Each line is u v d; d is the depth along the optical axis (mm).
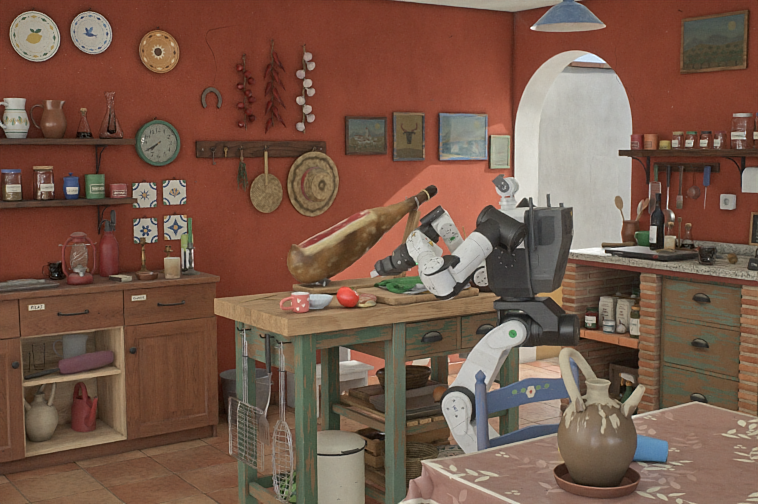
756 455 2390
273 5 5611
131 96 5188
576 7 4428
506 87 6642
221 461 4764
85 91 5050
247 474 4010
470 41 6436
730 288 4705
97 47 5053
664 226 5195
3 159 4852
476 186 6565
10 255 4908
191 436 5118
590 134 7128
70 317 4668
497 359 3492
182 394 5025
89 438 4848
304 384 3564
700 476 2238
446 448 4303
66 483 4466
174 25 5290
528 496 2102
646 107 5755
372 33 6003
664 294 5033
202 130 5429
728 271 4642
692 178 5520
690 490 2147
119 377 4894
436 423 3942
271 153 5659
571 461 2131
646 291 5079
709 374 4837
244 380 3903
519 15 6583
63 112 4997
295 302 3589
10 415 4549
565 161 7009
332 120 5894
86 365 4806
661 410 2773
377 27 6020
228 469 4645
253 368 3985
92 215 5123
